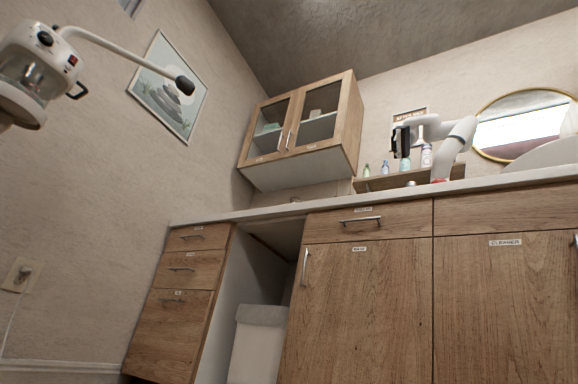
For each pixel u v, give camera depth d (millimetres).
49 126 1063
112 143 1264
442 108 1693
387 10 1691
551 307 663
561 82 1426
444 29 1738
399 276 854
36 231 1025
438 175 1173
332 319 899
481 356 688
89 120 1183
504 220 781
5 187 955
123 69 1312
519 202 781
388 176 1501
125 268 1306
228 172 1935
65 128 1108
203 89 1739
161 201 1477
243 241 1351
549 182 765
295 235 1355
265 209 1203
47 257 1052
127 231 1317
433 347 742
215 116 1834
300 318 953
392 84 1958
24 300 993
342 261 963
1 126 739
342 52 1957
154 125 1448
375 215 973
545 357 634
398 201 953
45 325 1044
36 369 1007
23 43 697
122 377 1273
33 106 714
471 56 1742
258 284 1453
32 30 709
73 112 1133
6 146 958
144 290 1386
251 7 1784
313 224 1081
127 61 1329
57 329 1076
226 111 1927
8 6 968
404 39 1823
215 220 1332
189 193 1639
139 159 1374
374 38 1844
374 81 2052
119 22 1299
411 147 1684
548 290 678
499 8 1602
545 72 1485
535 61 1535
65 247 1102
